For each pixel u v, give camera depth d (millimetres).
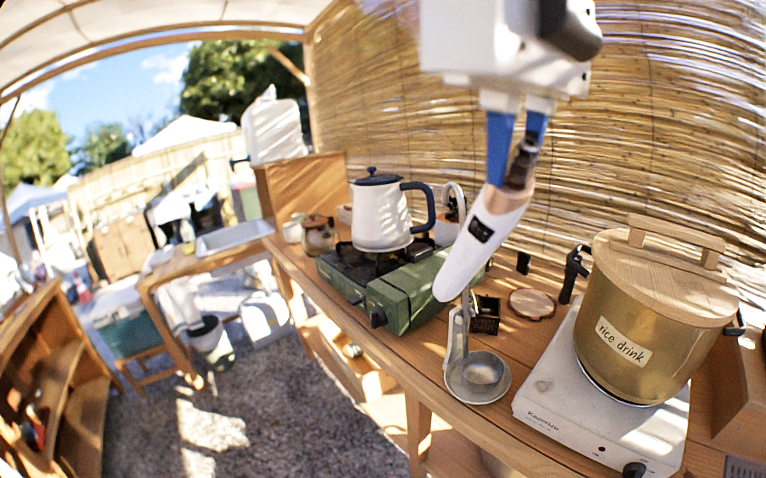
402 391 857
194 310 917
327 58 1152
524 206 149
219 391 1069
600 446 162
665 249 216
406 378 372
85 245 2089
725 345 145
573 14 58
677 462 74
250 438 845
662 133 301
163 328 878
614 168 428
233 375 1207
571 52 85
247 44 12311
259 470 696
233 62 13058
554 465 191
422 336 459
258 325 1356
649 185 366
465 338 344
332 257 652
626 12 229
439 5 74
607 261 220
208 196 2872
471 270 195
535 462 204
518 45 71
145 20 568
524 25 67
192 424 842
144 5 456
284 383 1162
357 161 1248
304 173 1195
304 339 1268
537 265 644
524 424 260
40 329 457
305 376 1231
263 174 1401
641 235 209
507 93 99
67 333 620
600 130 424
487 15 62
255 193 2214
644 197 385
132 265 2403
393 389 870
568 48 80
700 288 130
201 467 636
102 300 828
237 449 774
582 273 273
